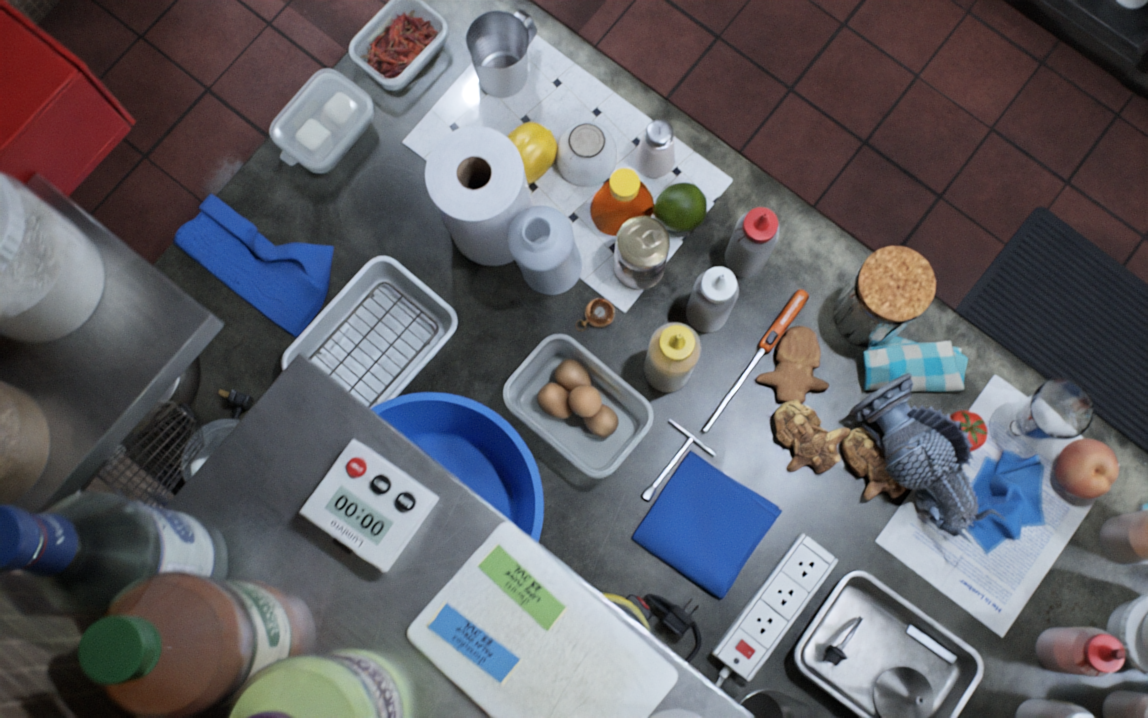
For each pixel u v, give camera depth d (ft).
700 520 5.338
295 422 2.912
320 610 2.818
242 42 8.591
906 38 8.661
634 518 5.354
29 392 2.588
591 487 5.381
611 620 2.796
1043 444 5.437
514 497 5.352
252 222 5.627
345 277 5.575
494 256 5.427
